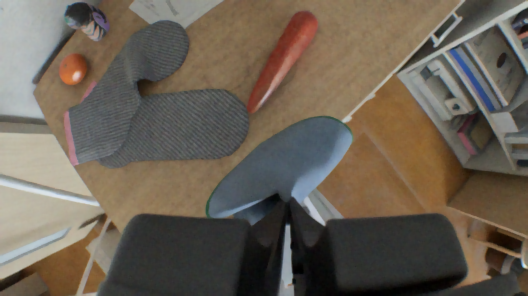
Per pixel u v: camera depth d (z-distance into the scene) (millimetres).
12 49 257
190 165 334
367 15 318
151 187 337
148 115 329
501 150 925
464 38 615
